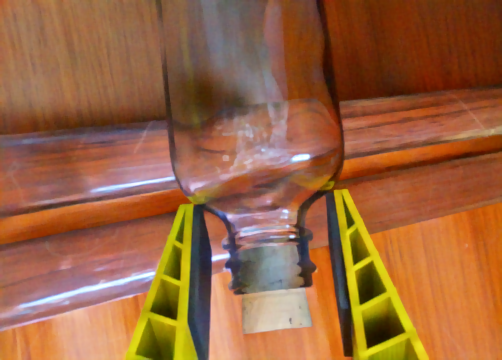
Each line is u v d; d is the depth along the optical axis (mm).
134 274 208
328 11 576
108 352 232
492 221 346
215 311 256
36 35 517
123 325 236
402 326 138
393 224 271
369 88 550
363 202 261
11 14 510
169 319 144
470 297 331
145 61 563
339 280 149
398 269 308
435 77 498
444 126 290
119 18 555
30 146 197
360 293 155
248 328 152
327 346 282
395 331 145
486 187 300
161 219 216
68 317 227
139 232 210
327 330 283
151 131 217
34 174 196
